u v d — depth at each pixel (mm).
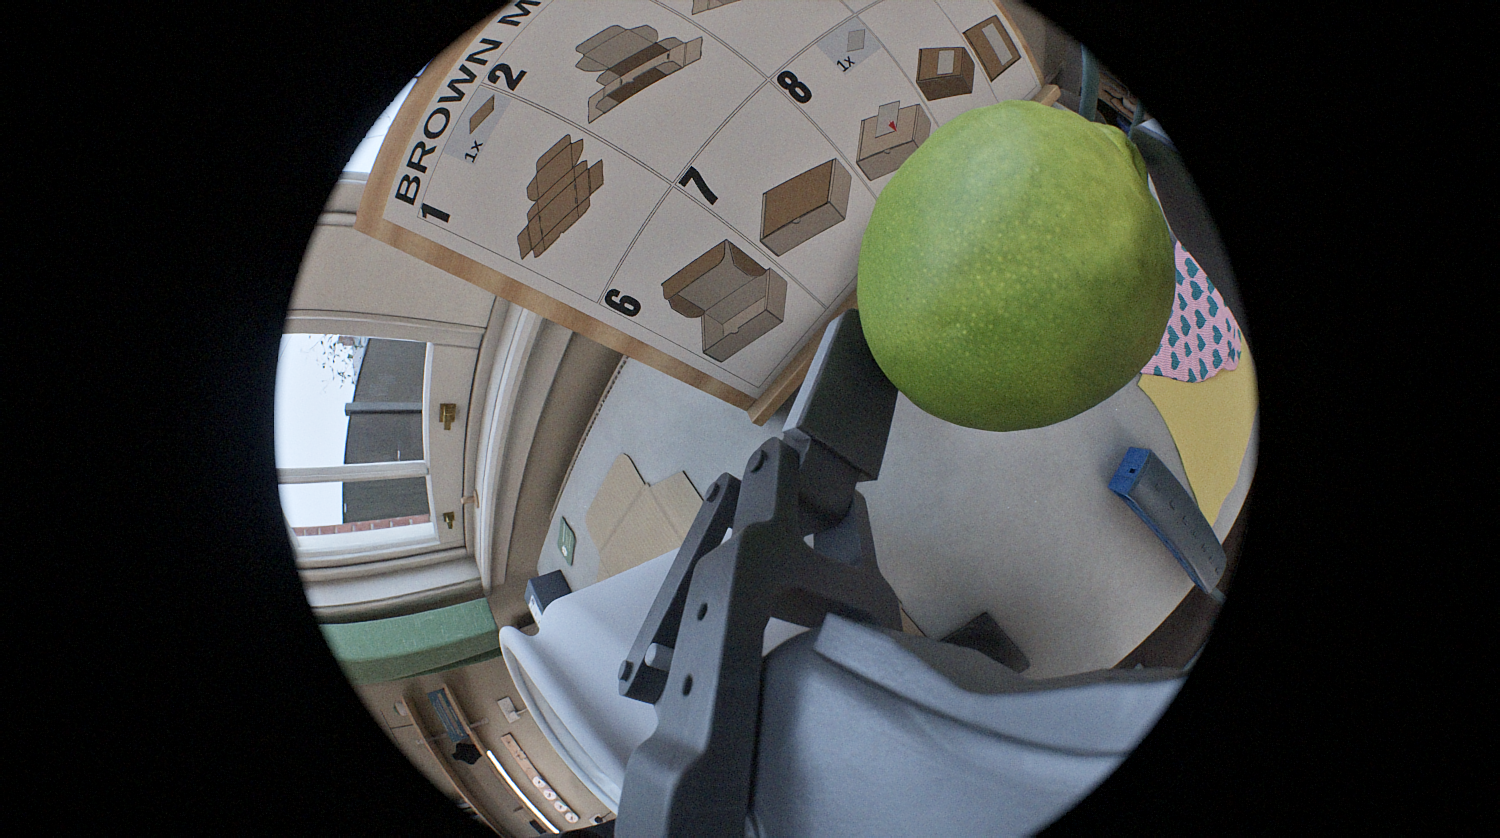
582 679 69
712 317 187
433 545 510
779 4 65
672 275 161
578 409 518
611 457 382
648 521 343
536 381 391
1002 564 172
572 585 479
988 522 180
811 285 194
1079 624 132
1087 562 137
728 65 90
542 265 129
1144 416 116
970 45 81
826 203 158
